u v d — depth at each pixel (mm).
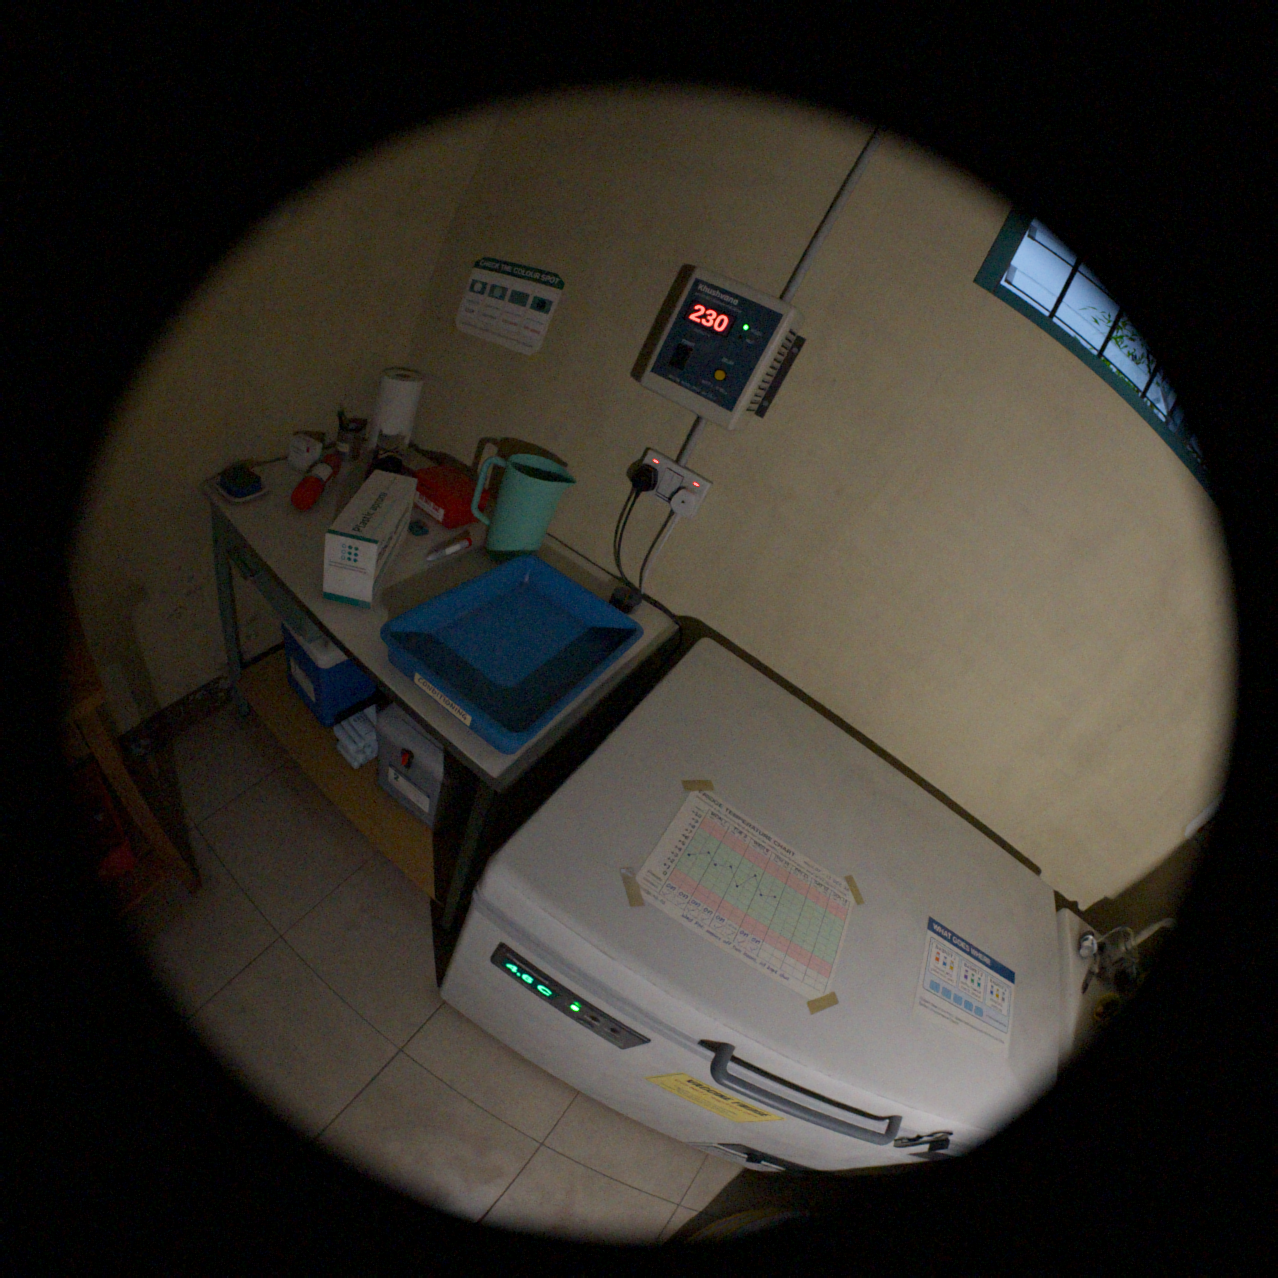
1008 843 1005
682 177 704
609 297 897
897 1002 550
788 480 927
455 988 871
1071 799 885
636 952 505
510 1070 946
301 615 809
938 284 628
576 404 1043
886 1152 524
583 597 978
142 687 937
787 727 912
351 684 1241
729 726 850
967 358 670
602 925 515
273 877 1033
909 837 818
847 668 1035
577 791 638
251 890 974
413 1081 827
